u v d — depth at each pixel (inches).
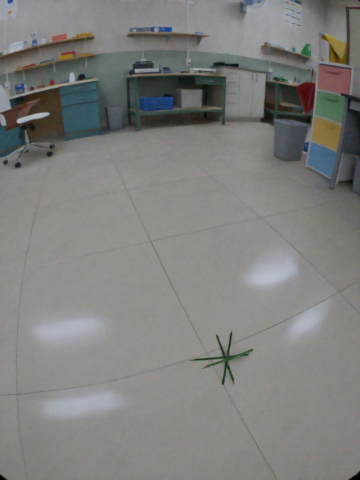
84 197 61.54
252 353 27.77
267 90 157.40
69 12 90.44
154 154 88.24
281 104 140.04
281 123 79.13
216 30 122.73
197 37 122.78
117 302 34.69
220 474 16.04
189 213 54.23
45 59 102.29
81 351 27.86
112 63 118.04
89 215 54.16
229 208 55.99
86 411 21.49
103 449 18.07
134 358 27.56
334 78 56.11
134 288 36.95
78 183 69.07
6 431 17.27
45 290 35.93
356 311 31.13
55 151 101.01
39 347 27.59
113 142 105.36
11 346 26.99
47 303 33.83
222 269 40.16
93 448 18.01
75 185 68.01
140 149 94.11
